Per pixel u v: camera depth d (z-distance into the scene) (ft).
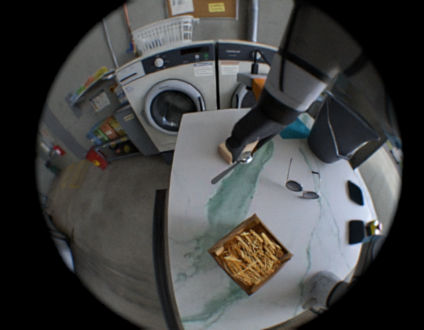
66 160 3.980
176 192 1.000
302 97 0.220
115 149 4.188
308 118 1.885
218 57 1.402
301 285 0.341
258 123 0.386
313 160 1.166
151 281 1.535
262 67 1.579
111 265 1.433
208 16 1.237
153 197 3.373
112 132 3.002
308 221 0.730
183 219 0.843
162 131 2.578
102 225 2.358
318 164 1.121
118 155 4.095
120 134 3.232
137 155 4.649
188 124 1.675
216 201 0.944
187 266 0.586
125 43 1.223
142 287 1.286
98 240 1.882
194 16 1.180
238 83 1.917
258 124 0.386
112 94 2.593
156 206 3.247
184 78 1.684
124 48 1.361
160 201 3.321
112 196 3.248
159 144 3.155
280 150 1.284
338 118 0.628
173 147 3.398
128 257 1.891
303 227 0.707
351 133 0.539
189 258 0.633
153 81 1.560
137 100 1.789
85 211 2.476
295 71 0.169
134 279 1.405
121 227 2.527
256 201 0.923
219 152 1.251
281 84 0.217
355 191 0.727
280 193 0.948
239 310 0.295
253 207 0.892
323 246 0.524
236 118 1.732
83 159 4.907
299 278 0.400
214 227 0.803
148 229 2.664
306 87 0.186
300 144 1.353
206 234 0.767
